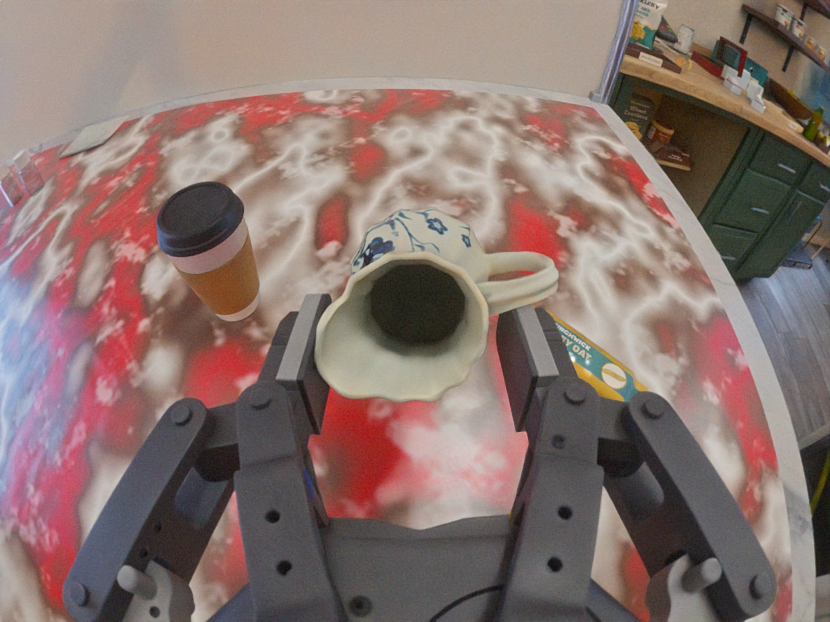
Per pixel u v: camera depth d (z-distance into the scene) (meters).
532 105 0.566
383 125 0.491
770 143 0.795
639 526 0.067
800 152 0.800
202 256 0.221
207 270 0.234
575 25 0.506
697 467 0.059
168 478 0.061
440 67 0.595
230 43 0.517
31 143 0.554
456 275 0.100
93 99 0.530
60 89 0.478
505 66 0.589
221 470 0.078
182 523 0.063
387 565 0.052
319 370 0.094
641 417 0.071
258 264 0.336
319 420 0.097
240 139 0.471
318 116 0.506
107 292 0.311
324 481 0.233
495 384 0.279
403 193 0.401
